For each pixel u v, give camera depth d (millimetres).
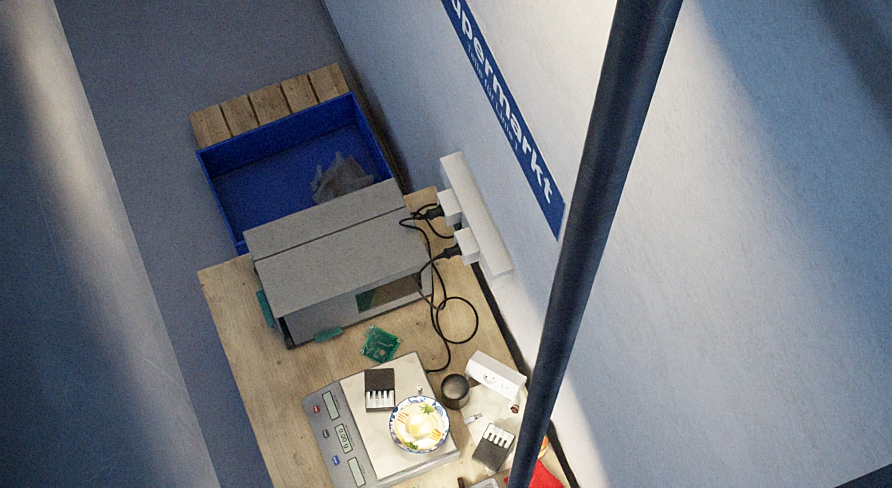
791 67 1258
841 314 1362
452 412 3433
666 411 2220
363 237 3306
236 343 3512
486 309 3545
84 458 270
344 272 3270
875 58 1097
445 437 3226
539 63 2174
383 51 3881
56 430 267
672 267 1877
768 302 1555
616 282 2222
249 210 4477
